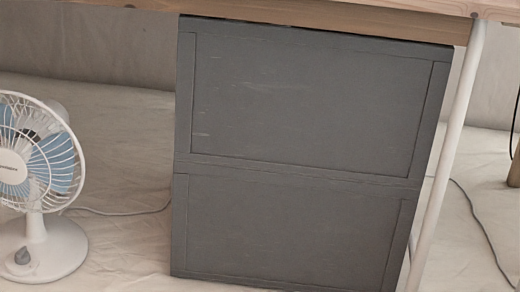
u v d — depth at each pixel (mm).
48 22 2099
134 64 2160
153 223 1717
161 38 2105
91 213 1725
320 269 1534
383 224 1462
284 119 1356
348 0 1109
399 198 1427
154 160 1916
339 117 1345
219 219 1486
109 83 2198
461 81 1232
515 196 1921
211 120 1369
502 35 2025
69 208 1727
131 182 1834
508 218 1842
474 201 1888
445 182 1336
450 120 1275
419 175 1393
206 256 1539
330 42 1267
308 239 1495
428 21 1153
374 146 1371
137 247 1646
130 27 2097
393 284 1537
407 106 1323
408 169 1391
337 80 1307
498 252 1733
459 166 2012
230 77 1320
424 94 1308
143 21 2084
